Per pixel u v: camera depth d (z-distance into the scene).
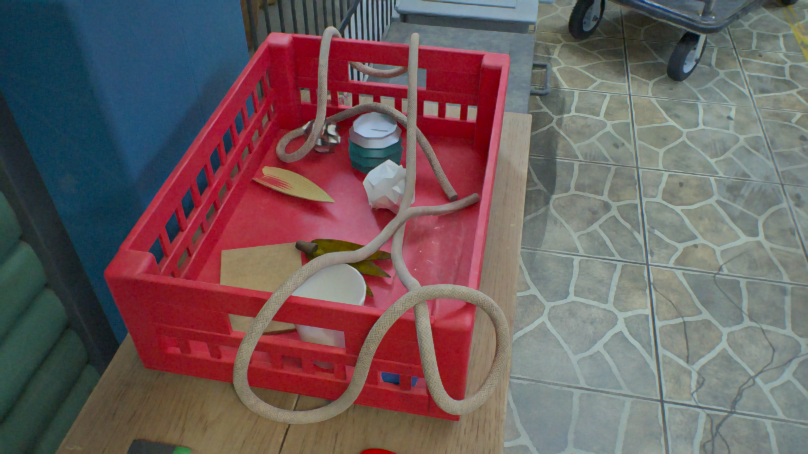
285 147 0.877
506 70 0.776
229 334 0.571
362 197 0.805
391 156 0.823
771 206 2.096
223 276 0.705
